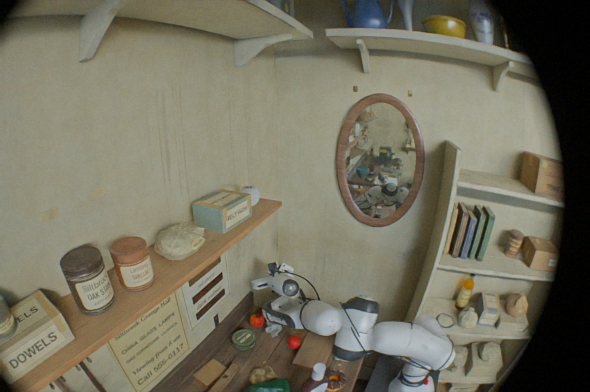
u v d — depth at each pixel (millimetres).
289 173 1485
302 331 1227
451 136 1004
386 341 643
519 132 789
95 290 478
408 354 662
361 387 1605
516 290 953
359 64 1115
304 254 1601
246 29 815
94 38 433
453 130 990
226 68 980
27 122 408
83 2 361
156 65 694
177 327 929
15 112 376
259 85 1213
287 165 1476
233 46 990
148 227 776
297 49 1231
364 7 816
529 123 739
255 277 1458
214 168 1021
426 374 718
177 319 926
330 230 1471
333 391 872
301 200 1501
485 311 922
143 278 580
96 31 423
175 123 810
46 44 392
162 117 759
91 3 380
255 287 1211
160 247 697
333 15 1078
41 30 366
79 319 464
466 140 968
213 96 946
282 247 1662
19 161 408
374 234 1350
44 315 370
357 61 1115
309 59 1223
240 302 1332
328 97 1247
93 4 388
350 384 891
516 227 908
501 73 680
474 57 727
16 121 383
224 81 985
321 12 1098
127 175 685
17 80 359
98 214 617
